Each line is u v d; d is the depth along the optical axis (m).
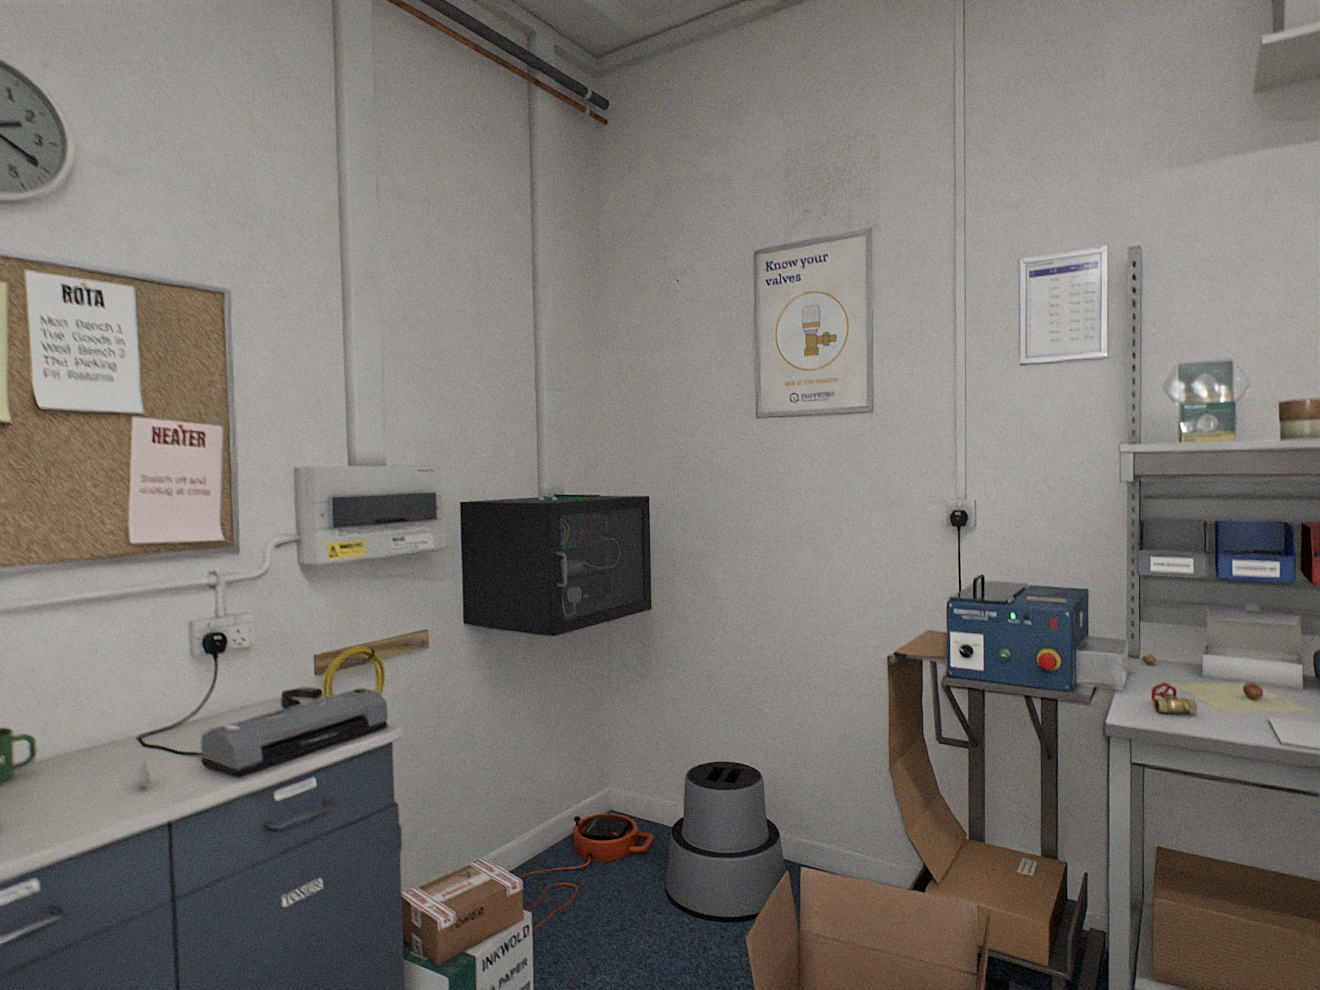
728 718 3.061
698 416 3.079
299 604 2.211
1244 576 1.916
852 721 2.779
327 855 1.711
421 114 2.551
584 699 3.258
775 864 2.615
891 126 2.616
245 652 2.085
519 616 2.560
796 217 2.816
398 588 2.487
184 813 1.459
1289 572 1.867
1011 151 2.416
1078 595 2.089
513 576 2.567
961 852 2.306
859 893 1.880
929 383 2.582
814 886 1.928
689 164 3.053
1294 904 1.830
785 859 2.930
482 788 2.789
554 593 2.475
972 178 2.482
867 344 2.682
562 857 2.977
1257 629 2.027
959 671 2.036
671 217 3.109
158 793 1.504
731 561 3.024
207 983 1.503
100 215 1.802
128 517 1.842
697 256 3.051
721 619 3.060
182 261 1.949
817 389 2.794
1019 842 2.488
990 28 2.434
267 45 2.124
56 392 1.720
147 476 1.872
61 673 1.744
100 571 1.806
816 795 2.868
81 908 1.333
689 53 3.032
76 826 1.368
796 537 2.869
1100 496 2.322
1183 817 2.240
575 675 3.209
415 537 2.420
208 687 2.006
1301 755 1.503
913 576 2.638
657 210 3.144
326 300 2.274
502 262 2.855
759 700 2.982
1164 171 2.201
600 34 3.063
